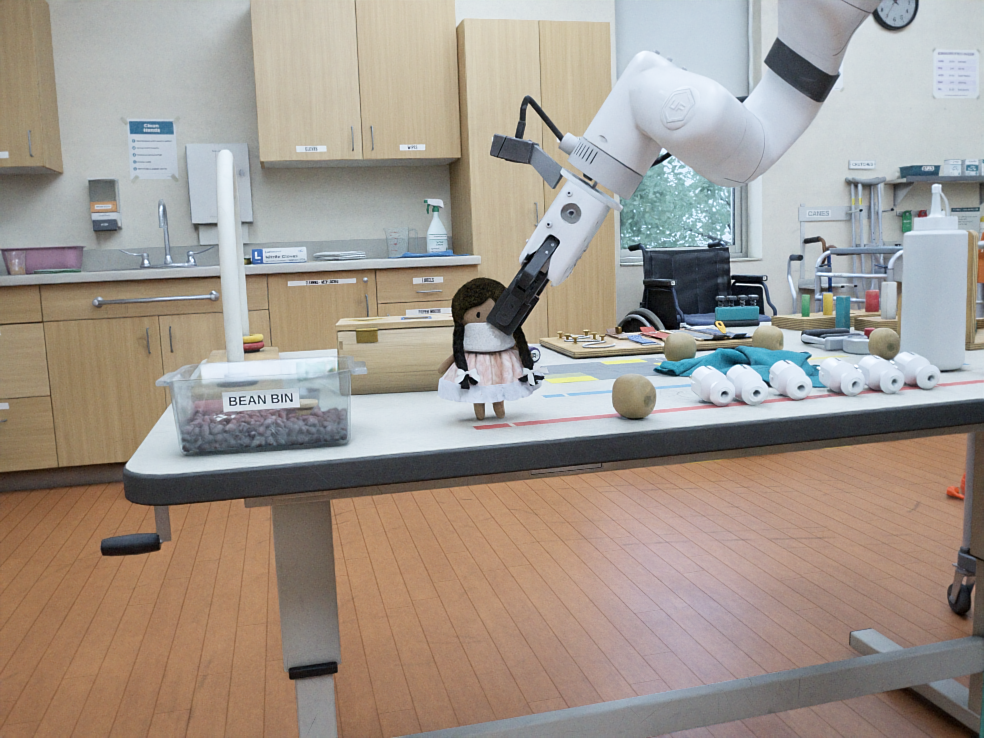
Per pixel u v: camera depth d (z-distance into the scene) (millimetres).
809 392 968
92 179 3865
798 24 759
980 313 1942
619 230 4770
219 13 3996
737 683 1394
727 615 2128
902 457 3552
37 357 3442
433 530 2868
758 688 1391
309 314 3677
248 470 761
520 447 818
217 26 4001
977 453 1481
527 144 862
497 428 882
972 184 5088
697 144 757
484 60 3839
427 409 1001
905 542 2574
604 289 4106
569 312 4078
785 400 970
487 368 902
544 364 1341
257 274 3626
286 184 4164
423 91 3940
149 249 4034
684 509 2987
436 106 3962
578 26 3921
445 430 881
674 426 859
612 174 836
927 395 967
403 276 3752
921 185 5004
